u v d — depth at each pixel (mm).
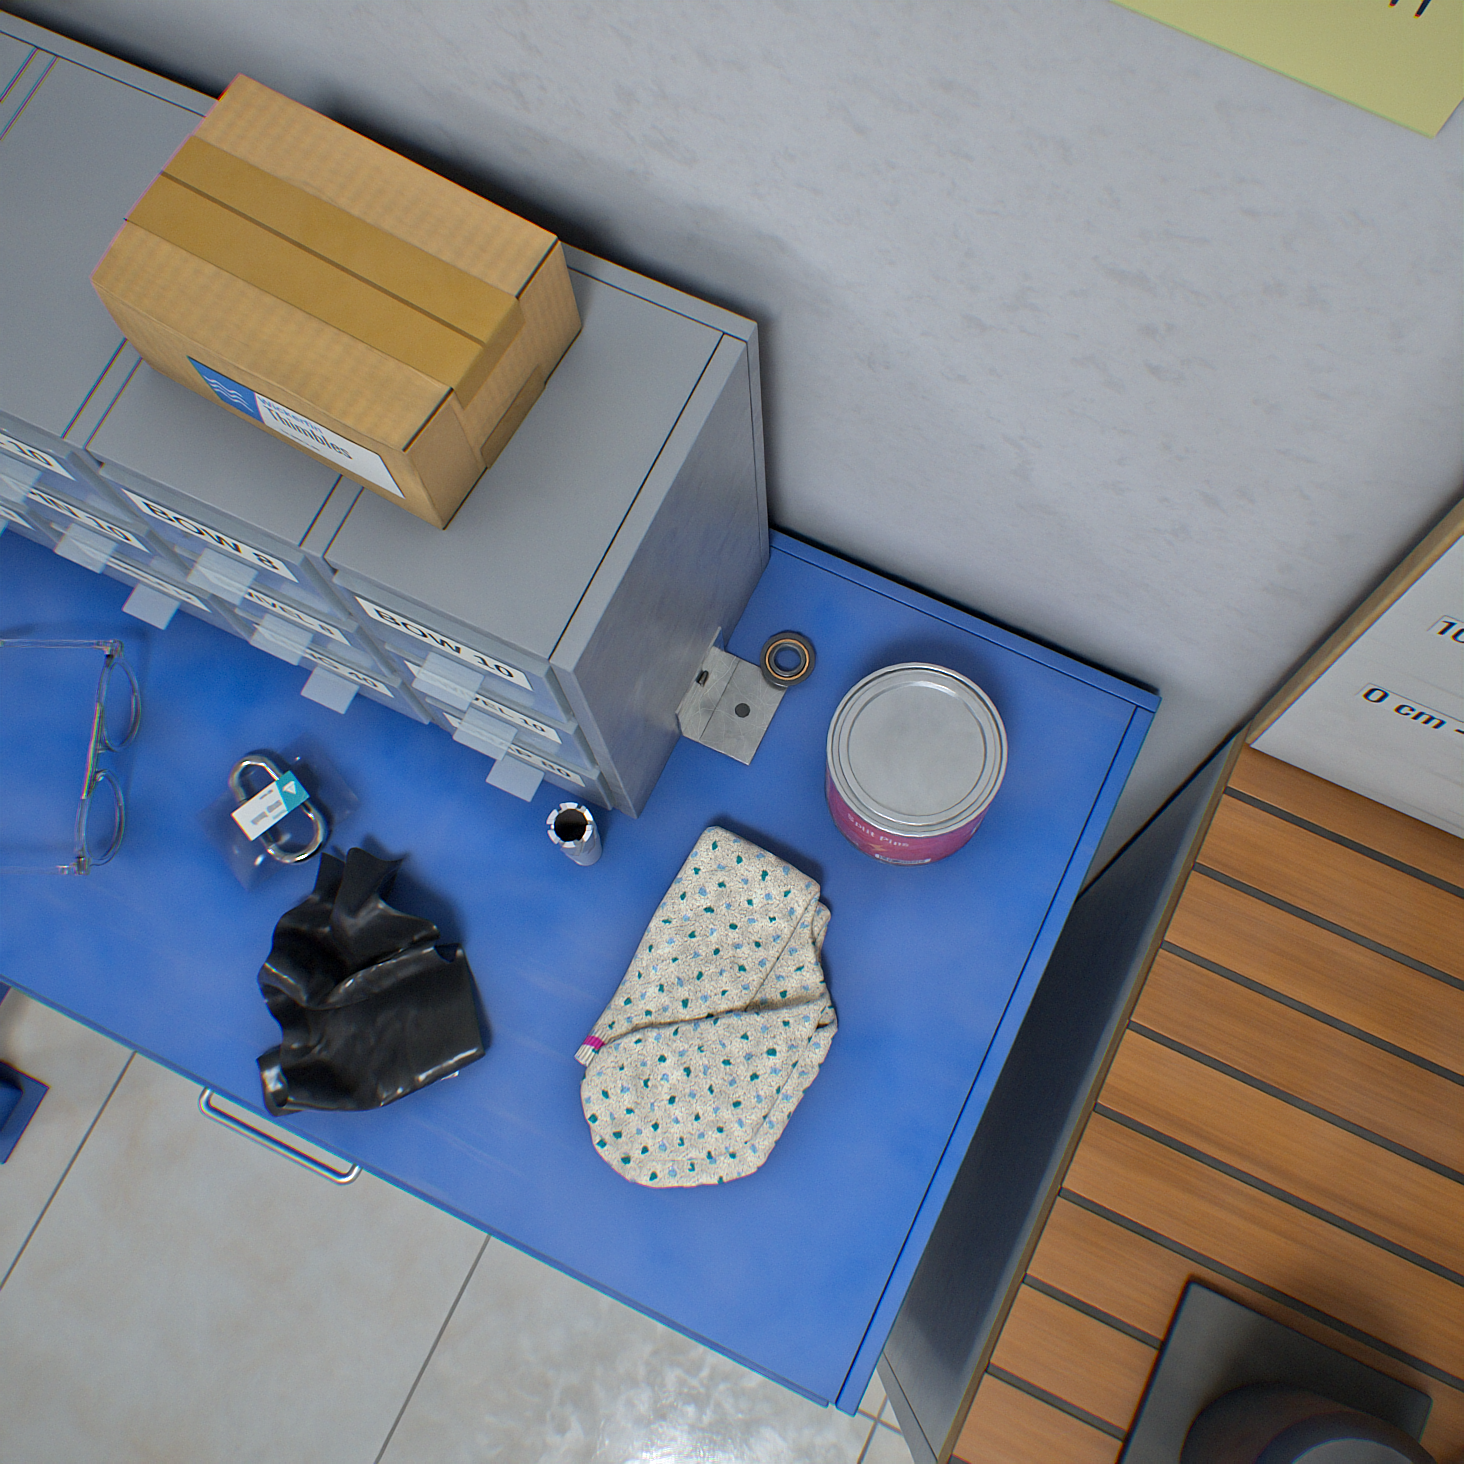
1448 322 598
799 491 1020
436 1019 959
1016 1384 874
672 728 985
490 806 1011
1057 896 986
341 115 840
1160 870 1082
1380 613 746
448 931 990
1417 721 828
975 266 704
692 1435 1701
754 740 1015
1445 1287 880
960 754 924
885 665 1030
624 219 806
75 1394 1729
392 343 677
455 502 730
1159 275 651
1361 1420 737
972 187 654
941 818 909
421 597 730
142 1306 1752
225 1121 1140
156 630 1050
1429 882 943
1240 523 804
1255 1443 750
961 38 577
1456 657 748
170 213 697
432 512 718
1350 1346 873
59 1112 1812
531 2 675
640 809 999
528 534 737
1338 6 488
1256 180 575
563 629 724
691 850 1000
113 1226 1776
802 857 997
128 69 814
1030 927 981
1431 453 677
